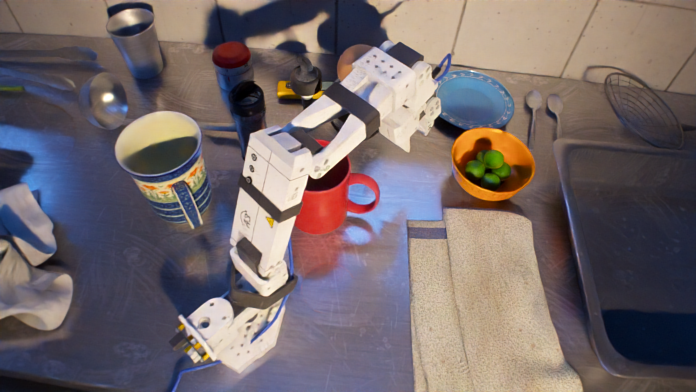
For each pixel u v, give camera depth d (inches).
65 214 24.27
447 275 22.82
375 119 16.11
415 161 27.22
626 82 32.04
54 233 23.59
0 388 30.76
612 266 23.67
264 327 20.63
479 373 20.00
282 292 19.42
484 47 31.07
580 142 25.18
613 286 23.01
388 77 16.32
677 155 24.97
